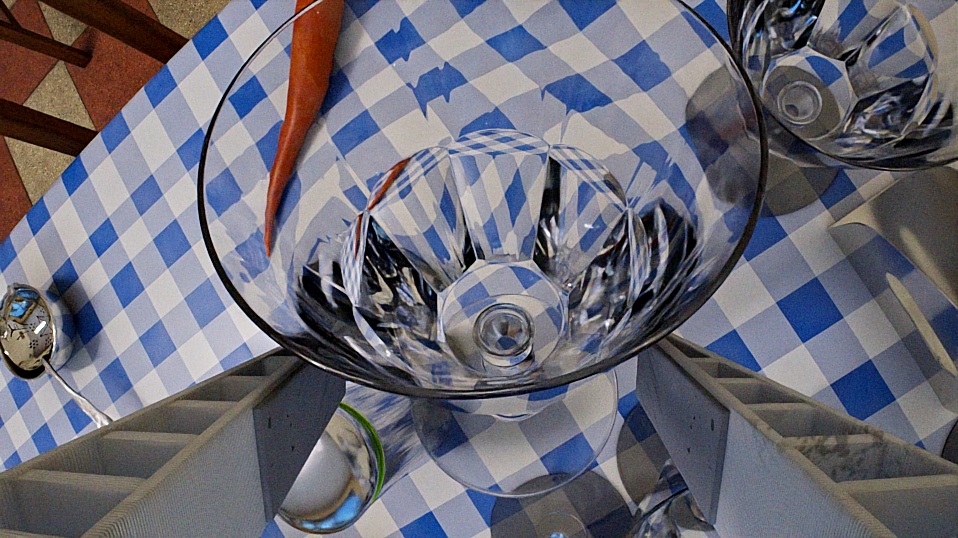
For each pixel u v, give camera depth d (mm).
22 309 389
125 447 58
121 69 1295
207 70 357
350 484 208
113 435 59
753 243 282
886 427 268
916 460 53
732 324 286
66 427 398
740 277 284
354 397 236
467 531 323
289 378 81
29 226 402
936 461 51
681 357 89
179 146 364
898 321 255
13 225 1403
